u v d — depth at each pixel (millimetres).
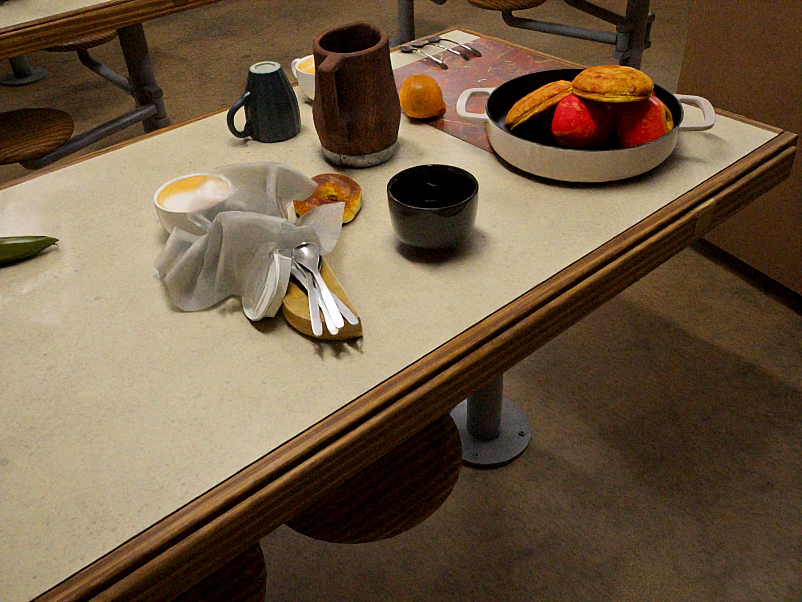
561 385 1812
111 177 1152
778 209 1845
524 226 991
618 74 1041
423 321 849
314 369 795
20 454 722
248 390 775
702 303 2027
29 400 779
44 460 715
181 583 655
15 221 1063
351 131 1086
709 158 1110
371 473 1065
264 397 766
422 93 1209
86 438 734
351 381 779
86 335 857
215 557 670
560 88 1116
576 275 903
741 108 1837
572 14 3903
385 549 1483
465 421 1719
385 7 4139
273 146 1208
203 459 706
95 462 710
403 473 1061
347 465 739
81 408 766
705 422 1699
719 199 1036
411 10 3524
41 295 922
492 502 1558
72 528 653
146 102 2398
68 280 944
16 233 1037
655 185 1057
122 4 1873
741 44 1777
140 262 968
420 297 883
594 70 1072
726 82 1849
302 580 1439
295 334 841
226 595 927
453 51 1468
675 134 1061
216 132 1258
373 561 1463
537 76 1232
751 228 1935
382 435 756
